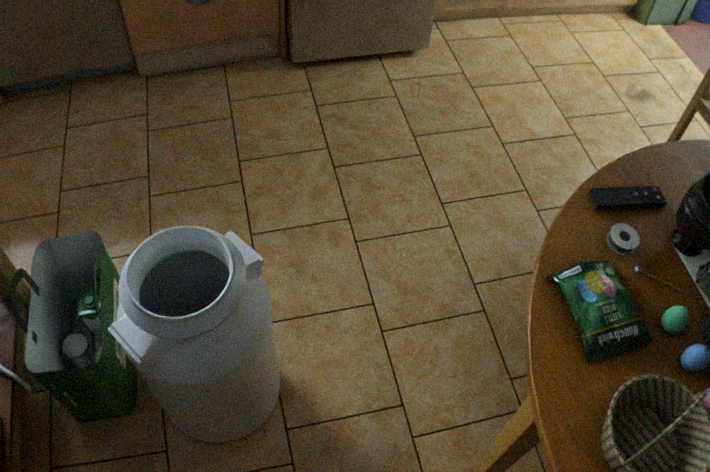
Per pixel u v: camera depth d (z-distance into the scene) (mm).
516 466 1546
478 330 1786
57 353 1554
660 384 840
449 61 2532
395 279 1882
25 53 2127
